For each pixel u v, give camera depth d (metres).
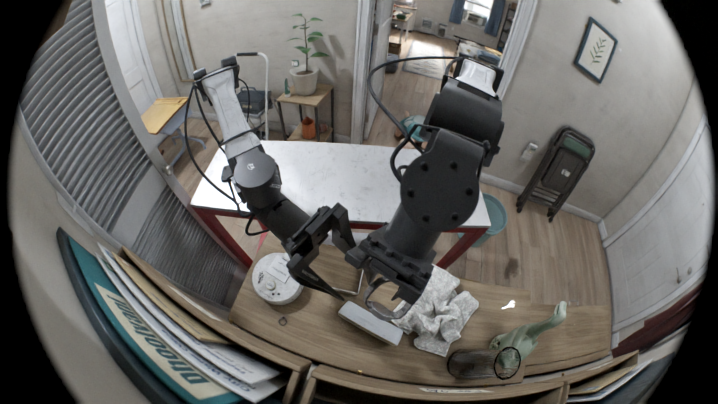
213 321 0.153
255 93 1.555
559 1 0.598
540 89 1.109
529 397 0.138
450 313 0.483
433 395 0.127
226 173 0.710
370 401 0.162
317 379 0.141
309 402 0.128
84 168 0.241
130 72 1.201
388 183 0.741
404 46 4.226
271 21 1.265
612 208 1.454
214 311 0.600
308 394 0.124
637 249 0.928
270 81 1.702
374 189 0.722
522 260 1.444
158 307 0.125
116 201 0.376
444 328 0.458
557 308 0.335
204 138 2.055
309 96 1.464
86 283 0.064
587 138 1.142
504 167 1.711
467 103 0.197
